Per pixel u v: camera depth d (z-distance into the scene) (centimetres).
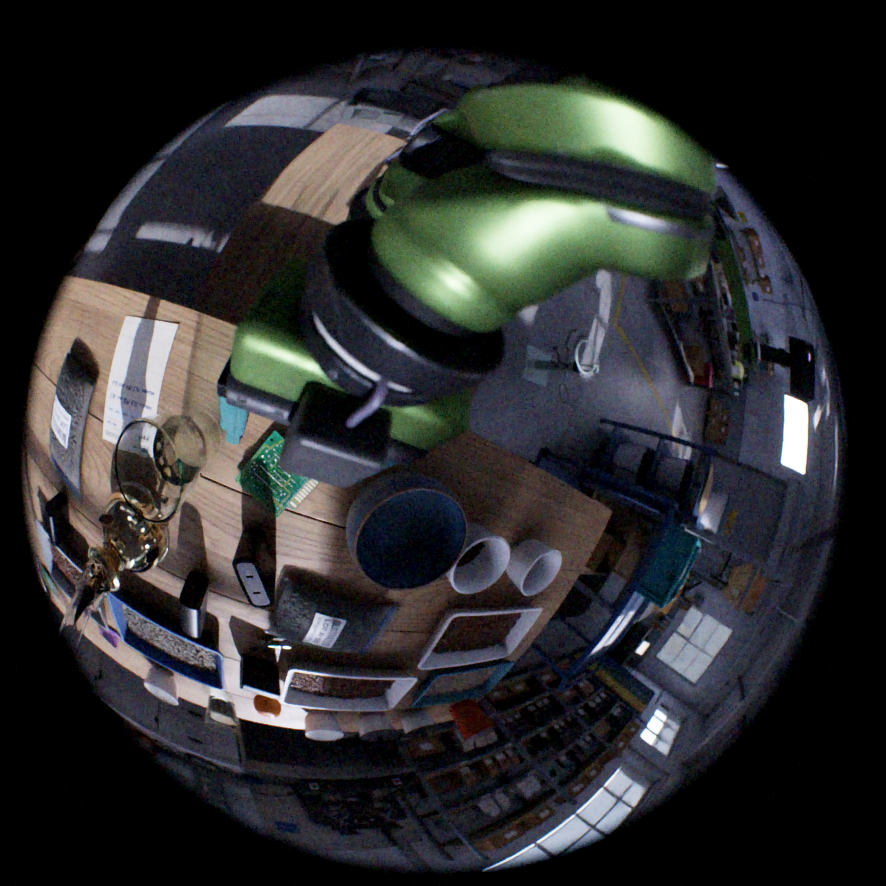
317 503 28.7
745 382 295.1
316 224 31.3
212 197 49.4
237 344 6.4
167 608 21.5
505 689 222.4
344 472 9.6
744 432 301.4
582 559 55.1
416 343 6.7
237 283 29.4
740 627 177.6
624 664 362.5
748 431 290.8
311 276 5.5
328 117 48.1
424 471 33.0
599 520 53.5
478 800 69.3
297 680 32.6
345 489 29.7
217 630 25.9
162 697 15.3
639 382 203.5
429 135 13.1
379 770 82.5
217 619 25.7
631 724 148.2
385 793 66.0
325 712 37.1
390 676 37.6
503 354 8.6
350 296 5.1
